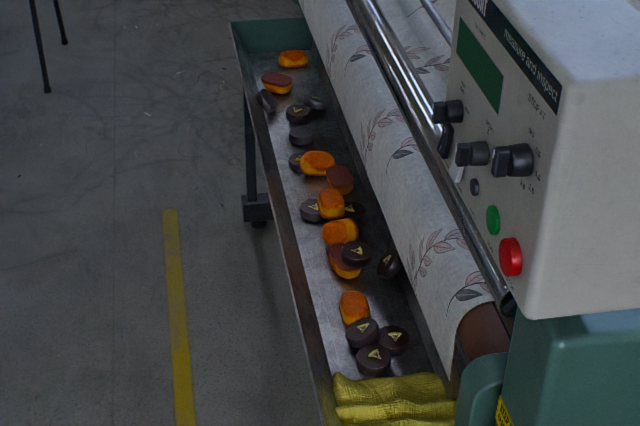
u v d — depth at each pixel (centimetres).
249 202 287.4
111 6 432.6
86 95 362.4
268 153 207.2
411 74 138.9
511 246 75.5
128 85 369.6
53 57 388.8
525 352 87.8
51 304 262.6
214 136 338.7
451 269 122.4
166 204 303.3
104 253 281.8
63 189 309.4
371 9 158.3
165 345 249.8
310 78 246.4
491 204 81.6
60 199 304.7
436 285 124.9
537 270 73.3
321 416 137.7
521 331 88.4
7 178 314.3
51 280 271.1
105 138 336.4
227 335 253.4
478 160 80.7
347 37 179.2
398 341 162.2
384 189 150.8
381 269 177.8
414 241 134.3
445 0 181.1
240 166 322.6
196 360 245.4
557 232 71.1
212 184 313.2
